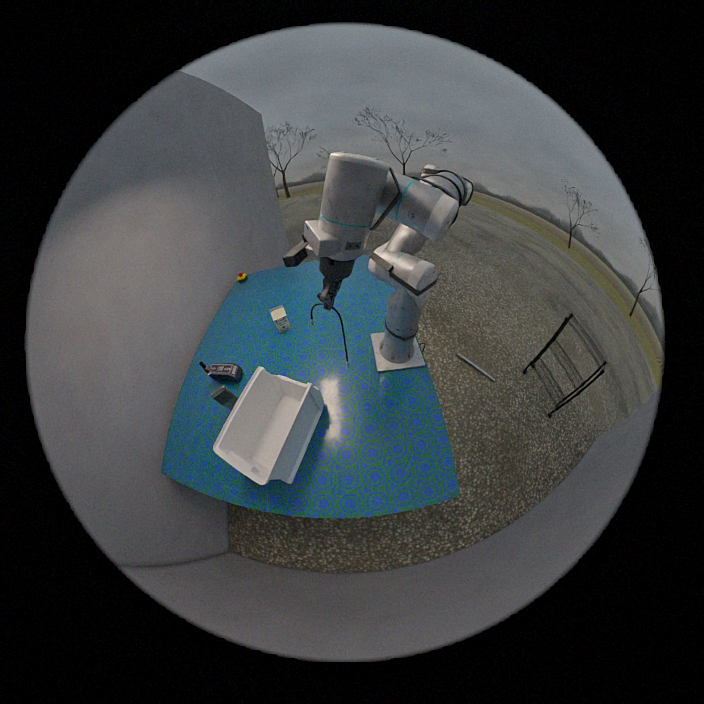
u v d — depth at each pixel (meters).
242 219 1.586
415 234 0.472
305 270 1.389
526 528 0.317
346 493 0.460
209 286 1.171
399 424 0.598
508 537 0.357
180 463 0.490
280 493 0.462
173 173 0.487
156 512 0.288
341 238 0.284
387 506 0.417
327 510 0.424
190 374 0.817
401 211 0.267
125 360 0.440
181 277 0.856
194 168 0.655
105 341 0.321
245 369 0.813
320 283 1.229
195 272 0.993
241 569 0.386
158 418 0.590
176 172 0.508
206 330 1.137
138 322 0.535
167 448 0.525
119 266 0.361
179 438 0.570
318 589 0.342
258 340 0.931
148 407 0.540
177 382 0.798
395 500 0.427
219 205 1.132
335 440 0.584
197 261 0.999
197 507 0.582
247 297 1.238
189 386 0.764
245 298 1.233
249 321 1.047
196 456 0.525
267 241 2.343
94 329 0.254
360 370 0.761
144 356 0.570
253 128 1.197
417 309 0.556
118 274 0.365
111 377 0.340
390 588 0.319
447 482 0.433
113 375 0.354
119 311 0.404
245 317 1.079
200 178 0.771
